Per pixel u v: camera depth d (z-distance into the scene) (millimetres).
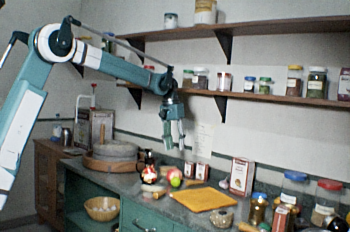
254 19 1572
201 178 1702
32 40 862
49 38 839
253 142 1604
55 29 853
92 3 2642
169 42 2001
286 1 1446
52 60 865
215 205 1326
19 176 2552
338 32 1286
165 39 1960
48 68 917
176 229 1255
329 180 1222
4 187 784
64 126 2837
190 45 1879
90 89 2685
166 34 1775
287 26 1297
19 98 801
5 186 786
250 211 1201
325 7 1318
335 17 1105
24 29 2413
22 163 2561
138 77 1198
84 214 1995
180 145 1435
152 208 1312
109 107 2489
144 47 2165
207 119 1808
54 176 2328
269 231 1061
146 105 2175
